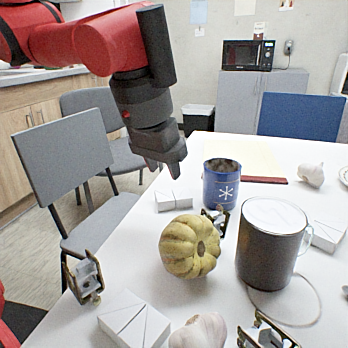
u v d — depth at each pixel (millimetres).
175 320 322
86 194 1447
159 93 360
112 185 1092
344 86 2438
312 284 367
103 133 1026
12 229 1602
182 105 3303
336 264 400
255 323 306
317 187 606
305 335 305
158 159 436
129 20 306
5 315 922
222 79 2593
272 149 841
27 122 1619
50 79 1752
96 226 924
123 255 423
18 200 1632
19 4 447
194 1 2748
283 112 1281
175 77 338
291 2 2487
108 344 296
